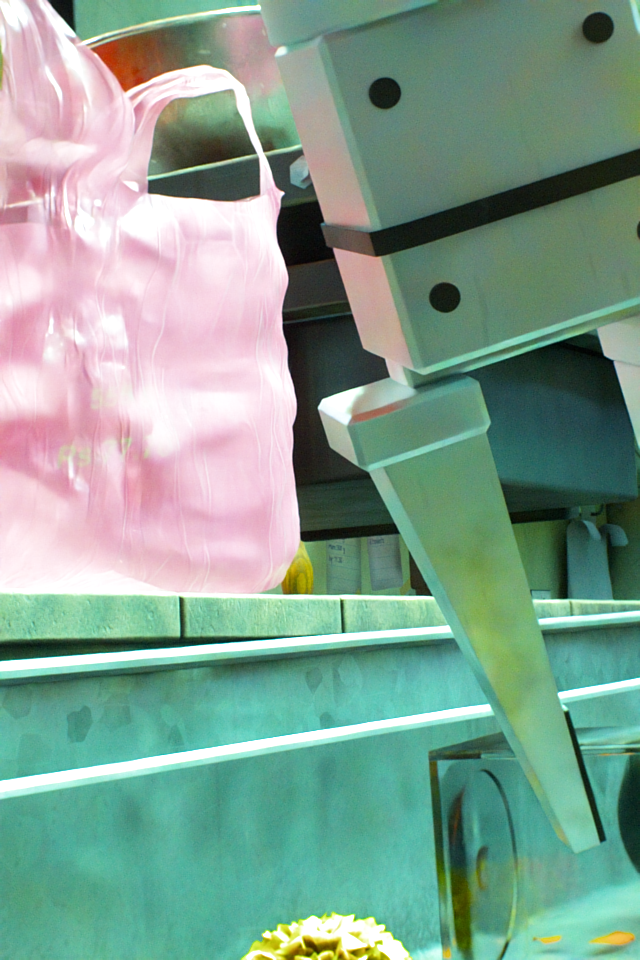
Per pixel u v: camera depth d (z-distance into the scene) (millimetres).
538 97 386
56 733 645
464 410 402
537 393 1161
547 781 427
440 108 382
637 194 393
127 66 1135
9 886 493
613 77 389
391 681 839
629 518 3935
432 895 678
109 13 2679
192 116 1131
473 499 410
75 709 655
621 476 1258
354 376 1056
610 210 393
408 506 407
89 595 679
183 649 702
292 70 407
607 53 388
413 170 383
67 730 650
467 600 414
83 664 651
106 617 686
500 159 386
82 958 515
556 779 428
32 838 502
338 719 798
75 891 515
